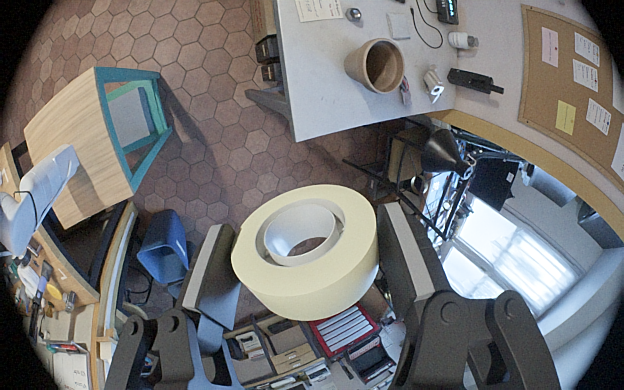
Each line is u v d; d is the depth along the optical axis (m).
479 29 0.397
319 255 0.065
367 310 2.627
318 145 1.499
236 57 0.951
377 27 0.371
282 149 1.382
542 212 0.789
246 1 0.779
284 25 0.298
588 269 0.347
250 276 0.060
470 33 0.439
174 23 0.662
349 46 0.373
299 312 0.057
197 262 0.059
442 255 1.846
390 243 0.060
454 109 0.661
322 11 0.307
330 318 2.216
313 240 1.986
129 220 0.879
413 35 0.419
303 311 0.057
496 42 0.369
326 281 0.052
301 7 0.287
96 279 0.447
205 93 0.971
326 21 0.323
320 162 1.582
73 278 0.298
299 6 0.284
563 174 0.301
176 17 0.647
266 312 2.291
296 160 1.476
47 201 0.141
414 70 0.480
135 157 0.906
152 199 1.075
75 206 0.289
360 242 0.061
